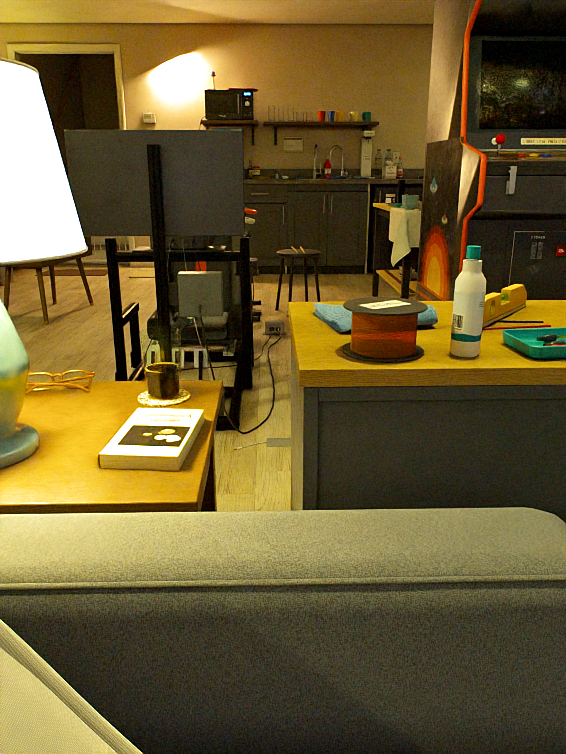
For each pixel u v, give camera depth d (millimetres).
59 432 981
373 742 639
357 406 748
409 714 627
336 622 594
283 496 1967
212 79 6226
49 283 5797
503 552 618
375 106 6338
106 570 598
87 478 833
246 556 613
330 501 787
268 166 6492
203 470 857
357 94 6300
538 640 605
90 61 8215
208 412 1062
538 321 944
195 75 6211
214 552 619
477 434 763
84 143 2164
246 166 6487
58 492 797
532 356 759
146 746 633
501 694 622
